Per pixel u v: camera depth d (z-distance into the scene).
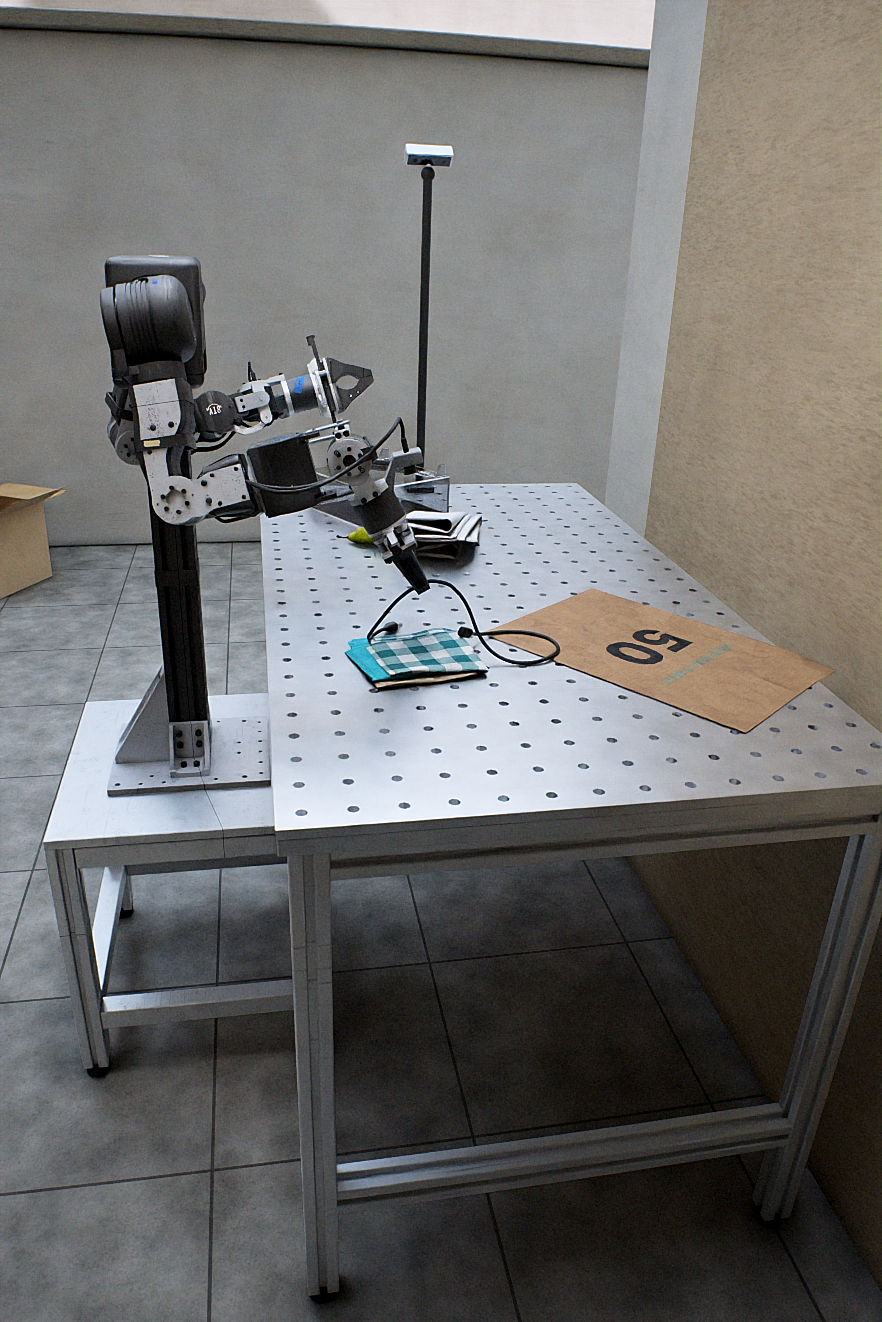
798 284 1.385
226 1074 1.589
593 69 3.654
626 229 3.929
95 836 1.385
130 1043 1.639
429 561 1.649
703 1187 1.426
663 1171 1.450
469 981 1.810
